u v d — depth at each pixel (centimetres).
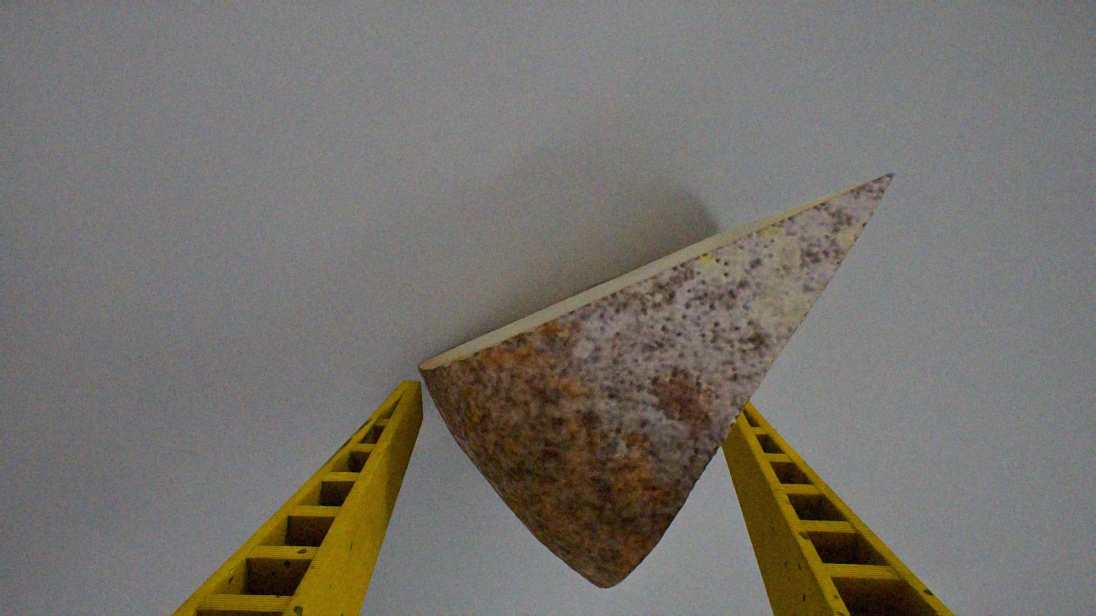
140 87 21.3
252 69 21.7
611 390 13.0
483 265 22.5
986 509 24.6
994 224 25.2
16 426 20.3
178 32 21.5
